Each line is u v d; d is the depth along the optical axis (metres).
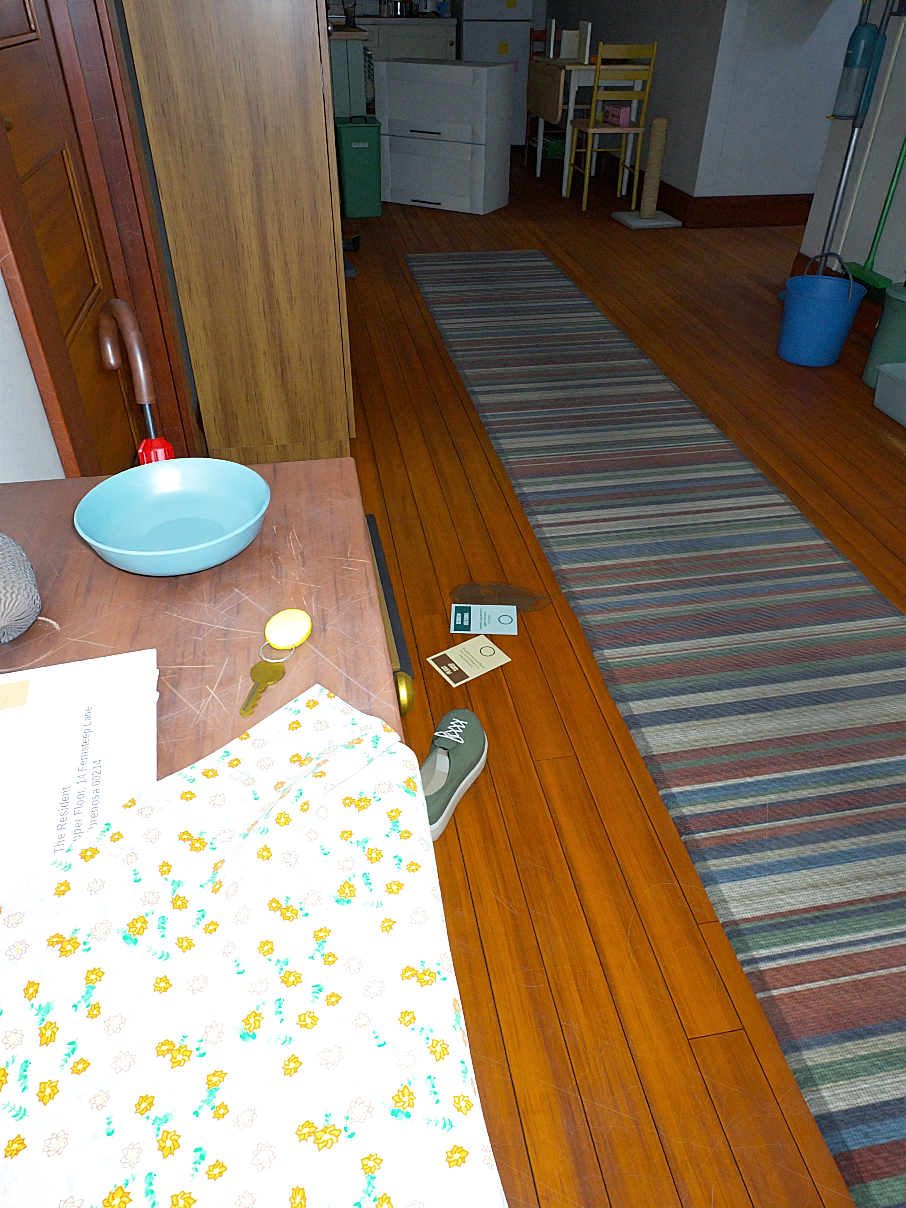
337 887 0.396
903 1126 1.031
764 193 4.758
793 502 2.278
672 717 1.600
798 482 2.369
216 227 1.987
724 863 1.336
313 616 0.566
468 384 2.905
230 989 0.353
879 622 1.845
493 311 3.548
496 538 2.115
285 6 1.755
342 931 0.378
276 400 2.273
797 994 1.164
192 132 1.862
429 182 5.078
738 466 2.434
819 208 3.585
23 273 0.929
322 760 0.446
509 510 2.228
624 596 1.913
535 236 4.617
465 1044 0.347
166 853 0.402
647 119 5.192
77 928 0.367
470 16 6.295
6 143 0.916
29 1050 0.334
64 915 0.372
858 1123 1.033
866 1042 1.113
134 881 0.386
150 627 0.555
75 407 1.079
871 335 3.308
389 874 0.401
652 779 1.481
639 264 4.178
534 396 2.828
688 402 2.800
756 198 4.754
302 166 1.942
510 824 1.399
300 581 0.598
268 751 0.465
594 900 1.285
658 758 1.515
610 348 3.205
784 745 1.544
